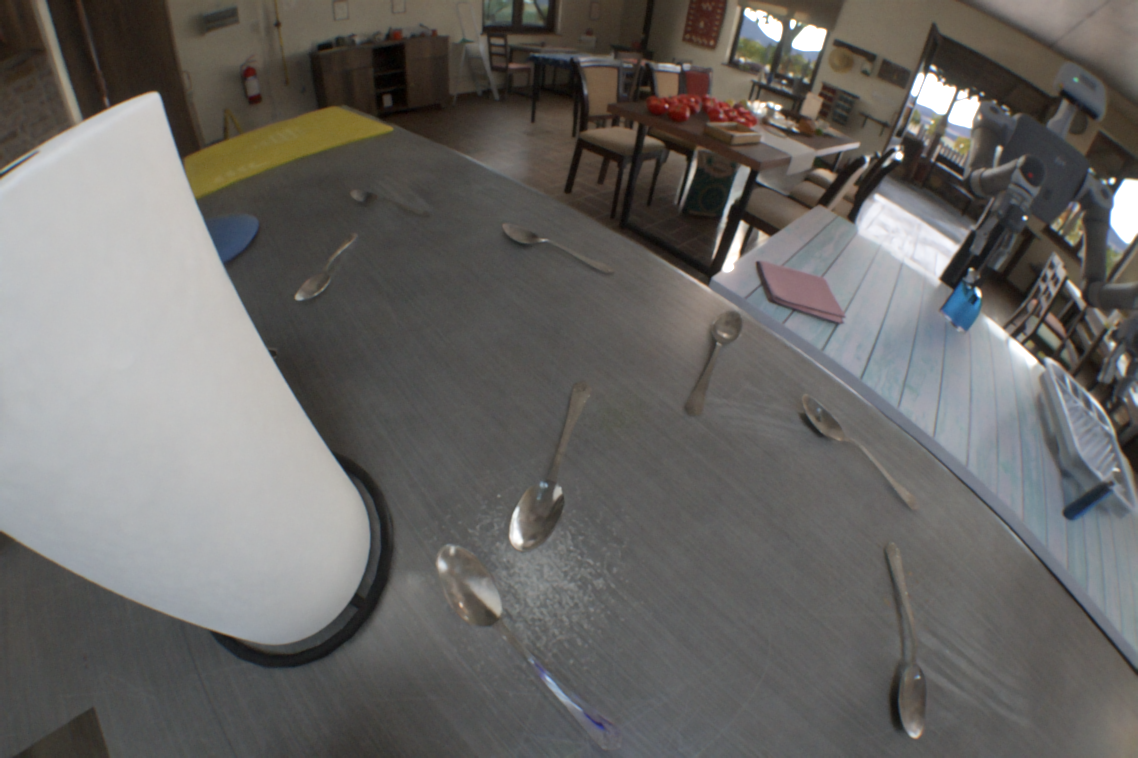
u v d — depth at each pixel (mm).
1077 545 329
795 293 641
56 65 637
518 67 4330
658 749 164
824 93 3901
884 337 612
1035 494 400
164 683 139
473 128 3682
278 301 365
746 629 209
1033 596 201
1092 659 140
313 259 417
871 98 3554
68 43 660
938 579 225
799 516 262
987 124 674
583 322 377
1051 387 515
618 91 2292
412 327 354
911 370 561
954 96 4351
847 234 906
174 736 120
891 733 155
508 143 3381
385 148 678
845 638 202
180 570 91
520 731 168
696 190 2508
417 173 593
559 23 4776
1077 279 2391
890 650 193
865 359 562
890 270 809
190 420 85
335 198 525
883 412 519
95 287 51
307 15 2769
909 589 222
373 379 311
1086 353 1045
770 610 217
